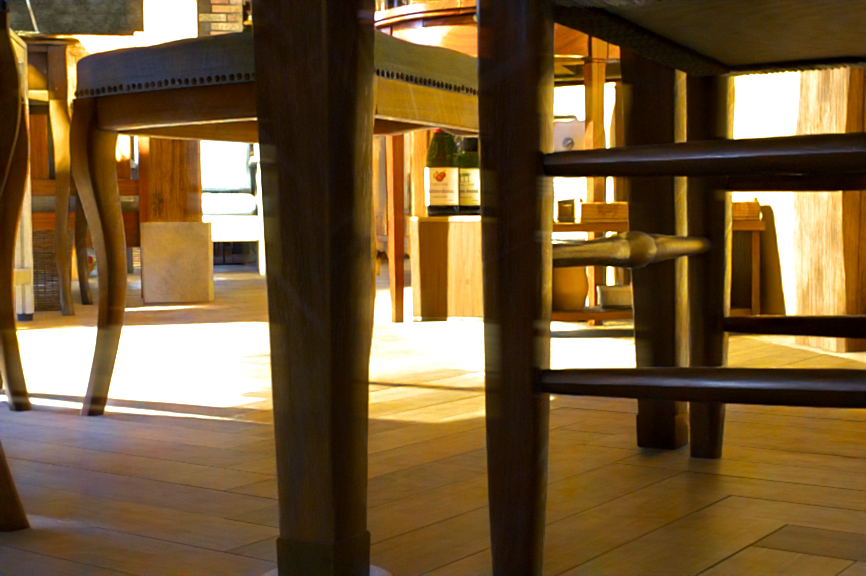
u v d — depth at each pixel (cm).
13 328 168.4
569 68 327.0
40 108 397.1
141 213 437.5
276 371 79.7
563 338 263.8
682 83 131.2
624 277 341.9
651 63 130.0
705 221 125.8
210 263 415.0
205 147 687.5
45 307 371.4
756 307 271.1
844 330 119.9
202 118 148.4
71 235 376.6
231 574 86.7
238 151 689.3
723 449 132.4
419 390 183.0
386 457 130.2
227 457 131.1
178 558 91.1
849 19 94.4
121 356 237.3
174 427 151.4
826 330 120.9
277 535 97.6
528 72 79.4
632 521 100.8
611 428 146.9
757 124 277.6
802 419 152.0
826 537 95.1
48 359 233.1
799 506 105.6
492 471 82.4
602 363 215.6
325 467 78.2
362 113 79.9
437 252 312.1
